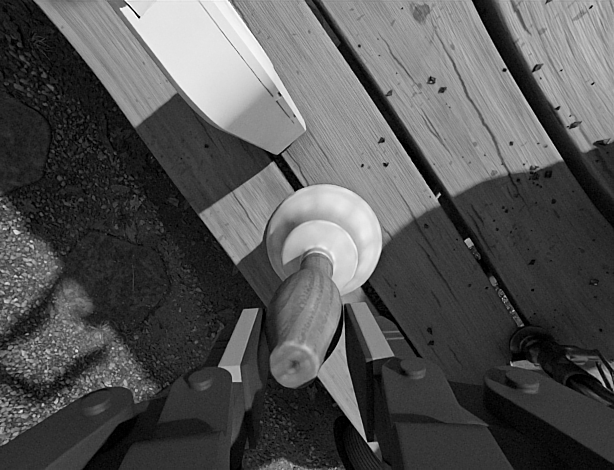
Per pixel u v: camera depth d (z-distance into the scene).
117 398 0.063
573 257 0.217
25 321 1.257
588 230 0.212
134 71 0.228
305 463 1.224
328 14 0.207
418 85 0.208
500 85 0.202
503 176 0.212
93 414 0.059
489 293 0.228
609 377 0.229
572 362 0.194
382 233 0.229
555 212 0.212
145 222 1.112
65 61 1.039
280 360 0.081
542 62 0.198
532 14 0.195
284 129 0.169
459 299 0.231
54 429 0.056
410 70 0.207
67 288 1.196
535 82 0.201
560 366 0.191
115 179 1.096
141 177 1.082
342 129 0.219
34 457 0.052
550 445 0.052
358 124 0.217
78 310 1.208
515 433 0.056
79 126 1.080
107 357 1.241
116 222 1.125
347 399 0.257
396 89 0.210
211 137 0.231
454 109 0.208
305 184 0.229
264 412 1.204
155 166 1.069
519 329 0.224
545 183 0.210
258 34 0.214
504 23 0.197
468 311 0.232
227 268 1.107
